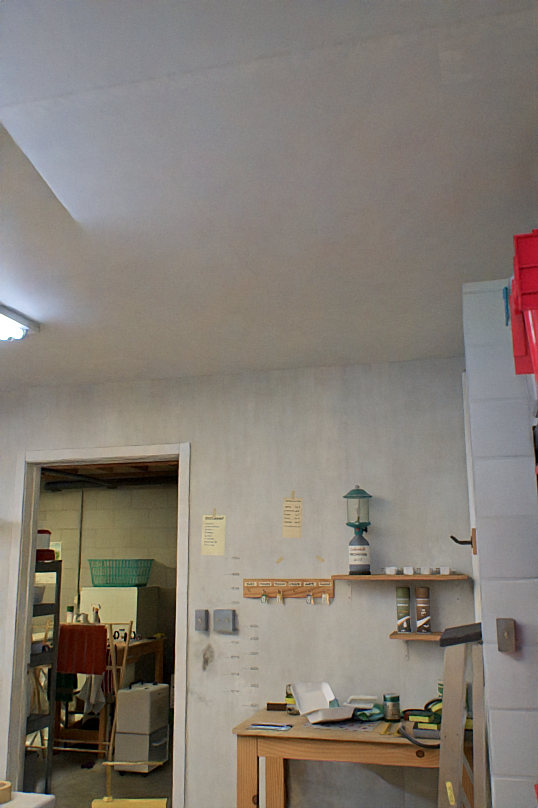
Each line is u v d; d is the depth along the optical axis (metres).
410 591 3.613
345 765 3.537
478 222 2.271
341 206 2.162
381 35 1.457
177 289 2.815
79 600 7.962
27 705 4.177
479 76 1.583
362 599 3.665
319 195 2.095
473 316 2.739
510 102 1.674
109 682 5.819
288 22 1.420
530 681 2.456
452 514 3.631
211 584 3.879
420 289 2.833
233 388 4.060
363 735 3.061
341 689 3.608
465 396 3.681
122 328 3.283
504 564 2.547
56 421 4.308
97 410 4.252
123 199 2.111
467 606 3.532
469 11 1.394
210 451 4.024
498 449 2.625
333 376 3.924
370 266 2.607
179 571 3.926
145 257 2.516
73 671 5.612
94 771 5.524
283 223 2.268
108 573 7.949
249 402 4.020
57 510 8.256
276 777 3.551
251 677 3.733
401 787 3.455
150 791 5.036
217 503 3.956
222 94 1.638
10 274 2.656
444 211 2.197
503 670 2.483
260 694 3.705
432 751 3.002
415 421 3.766
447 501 3.649
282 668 3.701
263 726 3.213
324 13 1.397
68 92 1.627
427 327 3.299
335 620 3.679
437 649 3.530
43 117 1.718
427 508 3.668
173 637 7.627
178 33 1.447
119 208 2.164
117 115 1.712
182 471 4.031
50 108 1.684
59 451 4.252
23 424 4.362
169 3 1.369
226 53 1.505
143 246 2.427
